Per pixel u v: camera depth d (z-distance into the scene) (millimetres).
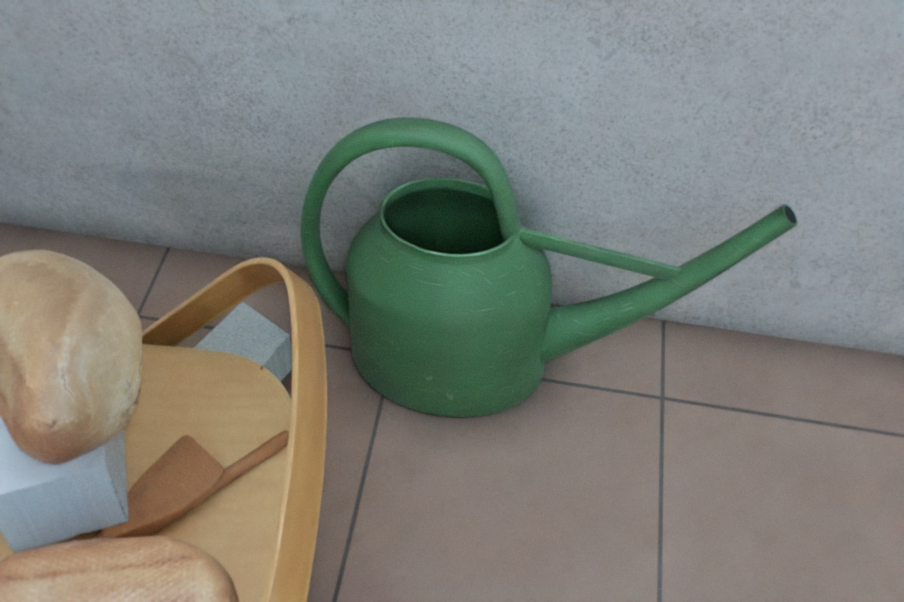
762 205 893
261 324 958
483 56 824
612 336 1021
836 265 933
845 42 754
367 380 969
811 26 749
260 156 960
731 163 863
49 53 908
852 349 1015
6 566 492
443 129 773
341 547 865
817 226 900
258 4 825
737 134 838
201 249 1086
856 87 783
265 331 953
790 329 1012
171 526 591
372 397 967
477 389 916
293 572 456
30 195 1068
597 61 808
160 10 848
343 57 851
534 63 820
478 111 870
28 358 477
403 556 860
